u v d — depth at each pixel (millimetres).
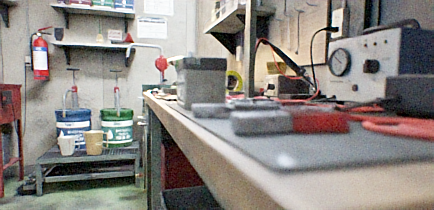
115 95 2693
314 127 230
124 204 2065
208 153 198
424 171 138
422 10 652
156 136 1233
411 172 136
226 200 160
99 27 2656
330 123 232
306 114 228
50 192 2270
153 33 2911
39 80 2635
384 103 398
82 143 2517
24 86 2602
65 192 2276
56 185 2429
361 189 112
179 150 1337
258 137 207
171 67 3000
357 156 154
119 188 2383
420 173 134
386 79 395
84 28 2713
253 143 185
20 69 2581
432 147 181
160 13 2915
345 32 874
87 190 2326
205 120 306
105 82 2812
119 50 2827
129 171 2380
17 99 2432
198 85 432
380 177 127
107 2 2611
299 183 117
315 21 1010
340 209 93
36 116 2653
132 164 2711
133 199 2158
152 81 2952
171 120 398
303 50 1083
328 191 109
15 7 2528
